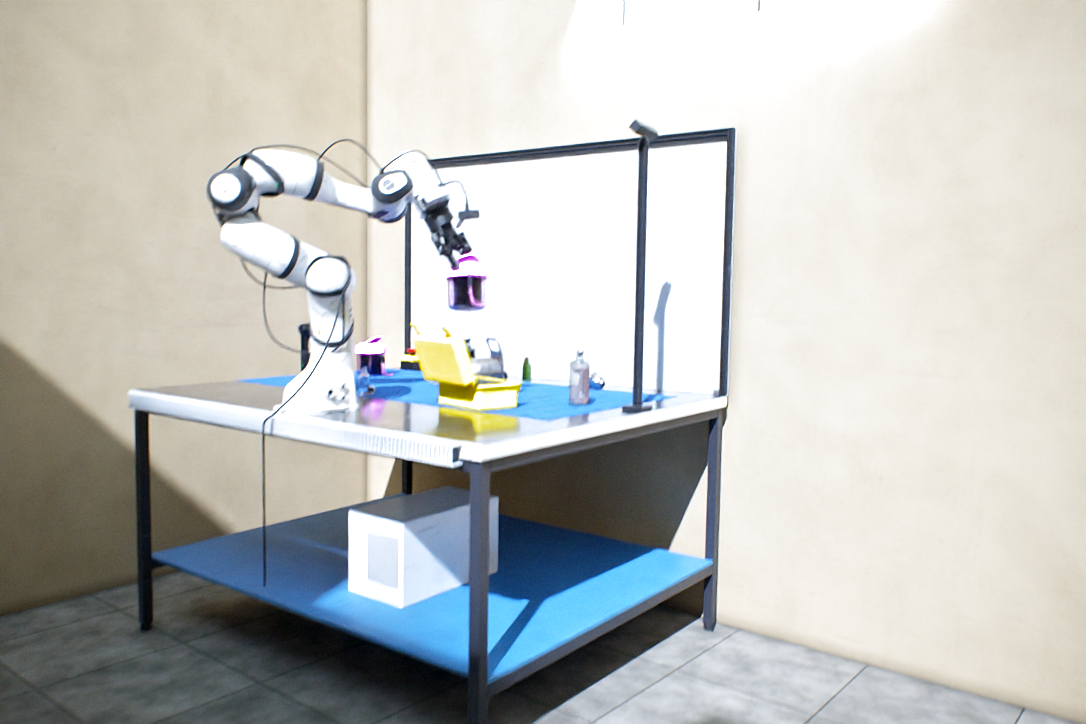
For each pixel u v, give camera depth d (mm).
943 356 2345
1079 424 2155
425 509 2399
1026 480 2235
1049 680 2225
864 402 2484
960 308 2312
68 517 2912
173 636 2635
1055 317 2175
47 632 2650
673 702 2263
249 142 3341
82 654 2497
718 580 2808
